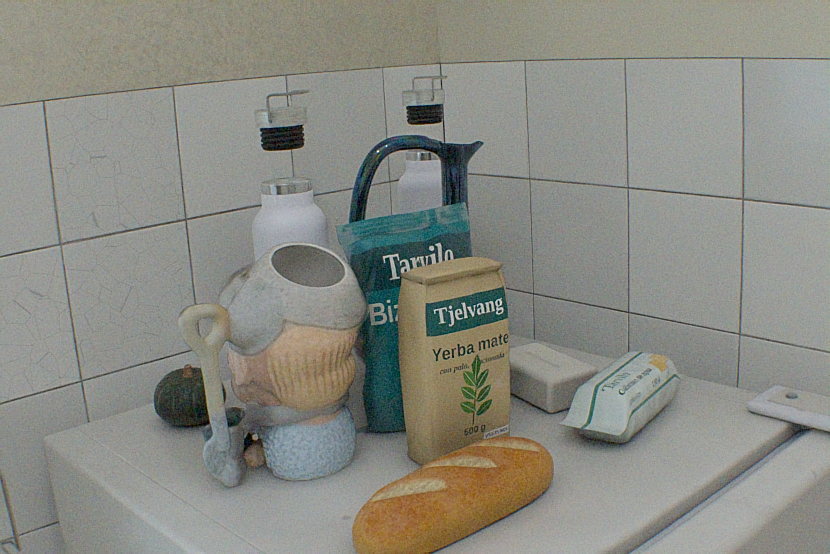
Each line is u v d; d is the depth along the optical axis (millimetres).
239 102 1050
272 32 1064
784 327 949
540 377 895
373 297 835
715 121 961
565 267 1161
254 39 1049
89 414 978
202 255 1047
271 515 723
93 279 961
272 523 710
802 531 735
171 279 1025
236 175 1062
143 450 857
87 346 967
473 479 677
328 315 742
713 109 959
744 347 991
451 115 1252
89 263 955
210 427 765
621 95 1043
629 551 666
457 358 762
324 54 1118
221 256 1065
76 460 840
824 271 902
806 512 733
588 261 1132
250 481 784
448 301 752
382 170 1208
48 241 920
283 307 737
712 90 955
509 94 1168
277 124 855
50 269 926
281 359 737
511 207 1207
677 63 979
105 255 966
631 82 1029
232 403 969
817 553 771
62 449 866
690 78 971
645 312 1083
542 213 1170
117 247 975
